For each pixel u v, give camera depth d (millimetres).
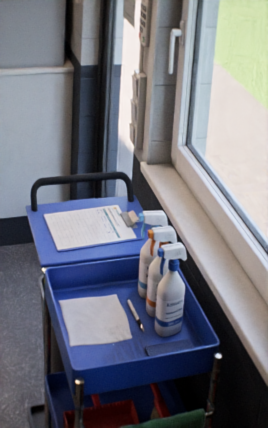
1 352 3286
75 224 2339
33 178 3961
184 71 2382
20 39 3658
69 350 1893
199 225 2245
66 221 2350
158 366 1805
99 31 3586
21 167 3909
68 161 3998
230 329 1949
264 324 1836
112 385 1776
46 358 2210
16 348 3323
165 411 2111
